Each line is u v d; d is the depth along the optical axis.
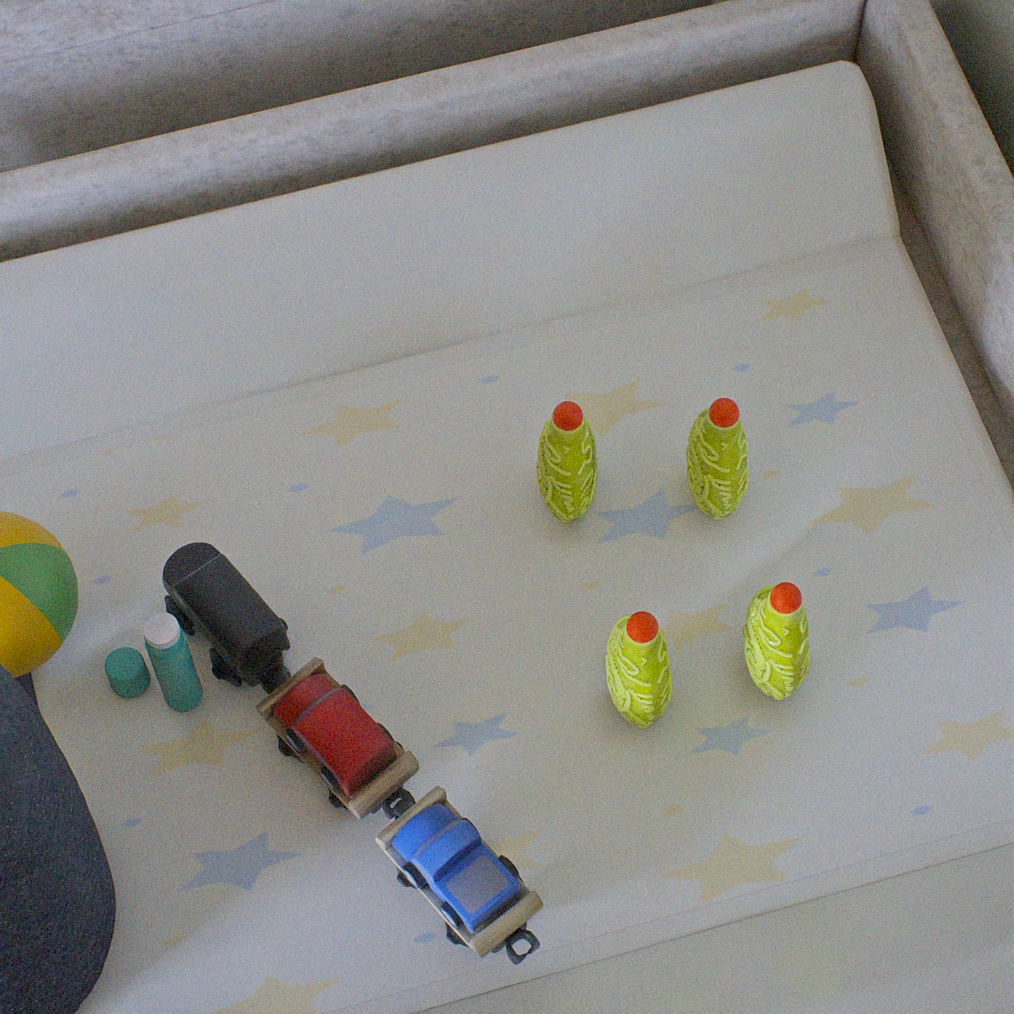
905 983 0.876
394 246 1.042
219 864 0.942
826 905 0.925
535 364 1.049
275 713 0.939
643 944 0.925
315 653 0.985
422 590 0.998
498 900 0.890
